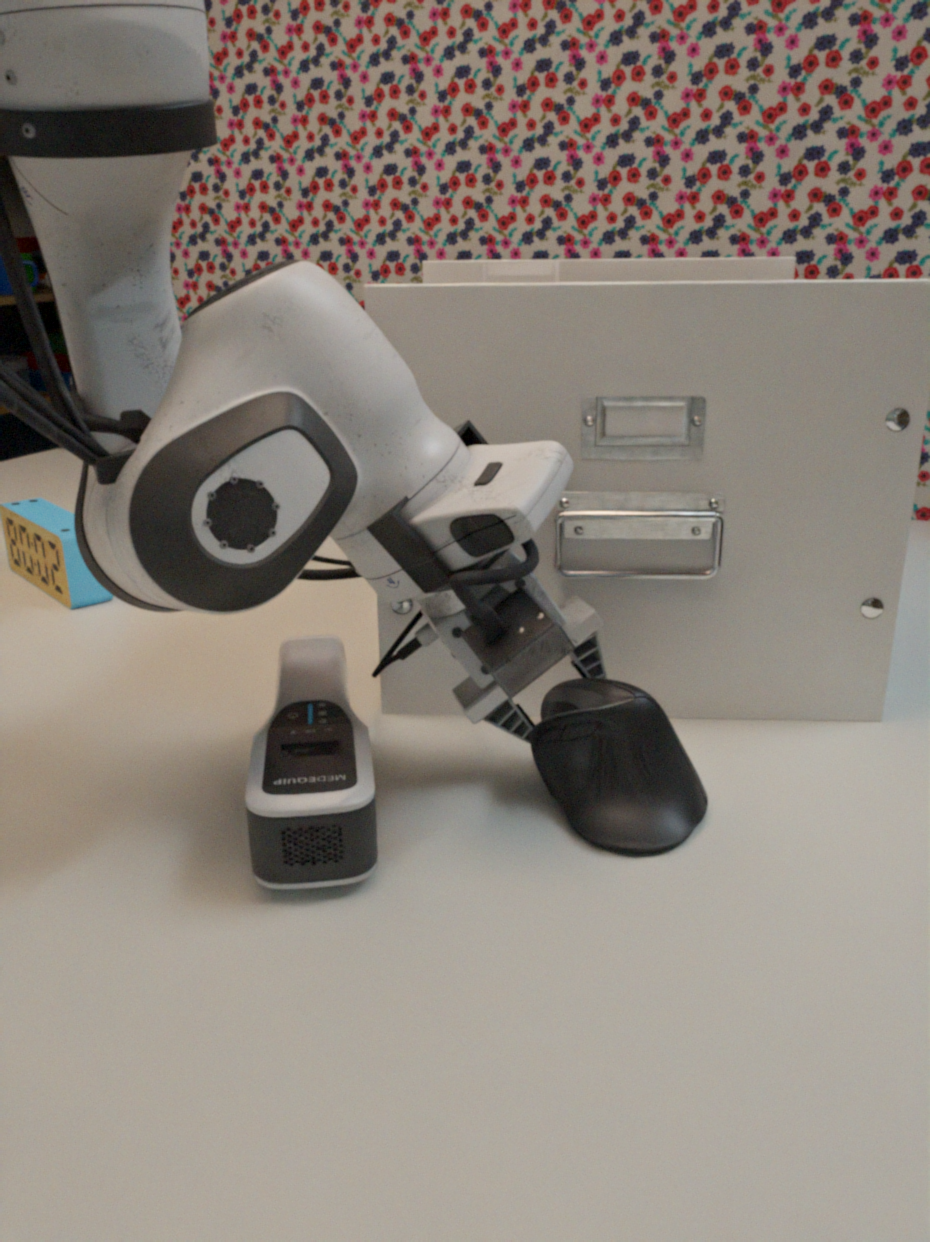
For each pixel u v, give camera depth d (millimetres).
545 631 516
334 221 1378
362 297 1395
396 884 537
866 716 703
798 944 489
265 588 498
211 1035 438
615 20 1147
